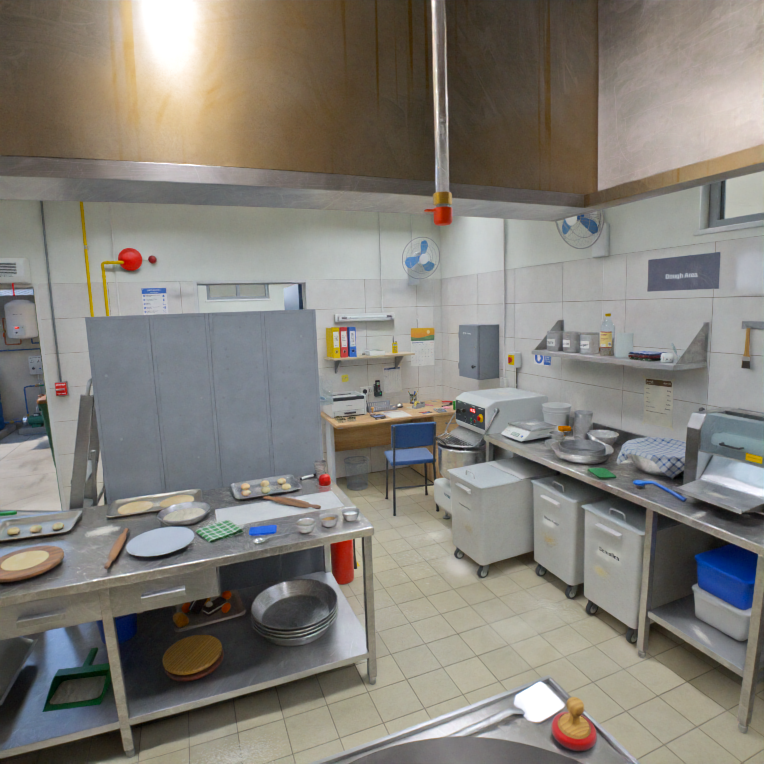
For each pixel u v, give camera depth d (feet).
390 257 17.161
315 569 10.138
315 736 6.705
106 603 6.012
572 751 3.659
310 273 16.179
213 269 15.037
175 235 14.515
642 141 3.223
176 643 7.473
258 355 9.184
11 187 2.478
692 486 7.485
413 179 3.064
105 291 13.876
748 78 2.558
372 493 15.882
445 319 17.939
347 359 16.163
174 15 2.459
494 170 3.272
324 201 3.165
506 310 14.462
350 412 15.819
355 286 16.812
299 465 9.741
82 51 2.329
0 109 2.234
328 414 16.082
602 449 9.517
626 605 8.272
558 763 3.391
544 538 10.228
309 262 16.123
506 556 10.729
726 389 8.558
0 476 18.429
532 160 3.375
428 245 17.648
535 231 12.967
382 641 8.698
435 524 13.448
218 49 2.558
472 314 16.213
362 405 16.030
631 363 9.346
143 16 2.407
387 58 2.907
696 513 7.049
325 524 7.254
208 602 8.518
